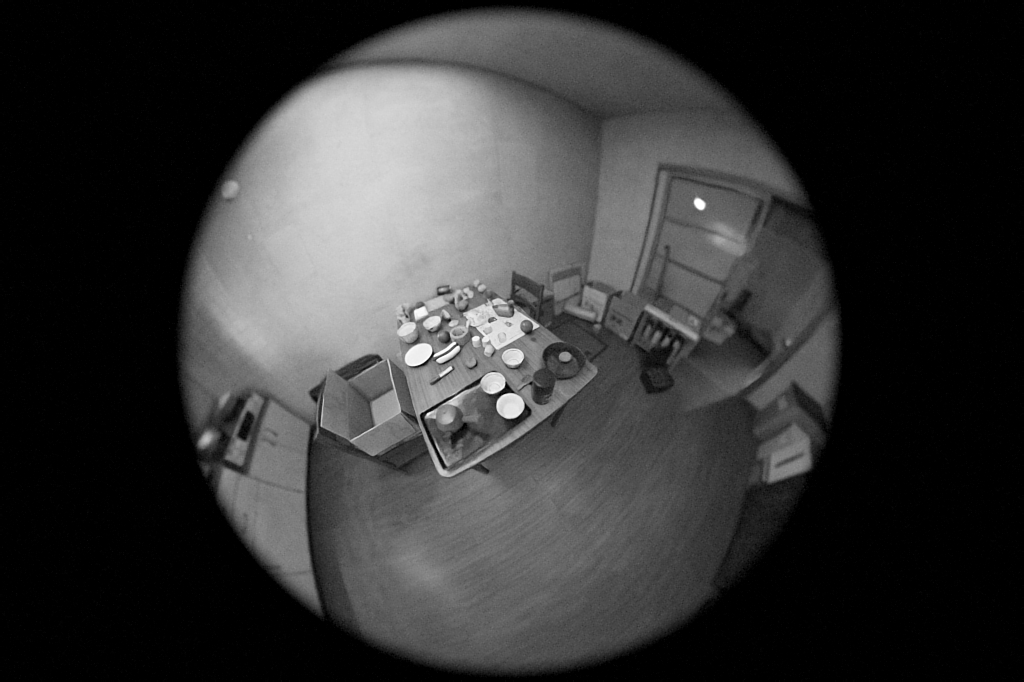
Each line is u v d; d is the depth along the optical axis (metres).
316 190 0.471
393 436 0.661
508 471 1.009
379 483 0.889
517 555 0.606
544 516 0.773
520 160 1.018
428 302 1.283
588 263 2.274
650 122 0.679
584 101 0.736
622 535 0.597
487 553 0.618
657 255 1.397
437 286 1.322
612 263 1.969
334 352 1.031
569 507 0.795
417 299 1.280
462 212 1.085
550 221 1.540
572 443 1.113
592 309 2.113
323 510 0.625
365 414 0.799
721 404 1.028
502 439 0.545
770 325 1.263
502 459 1.074
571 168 1.257
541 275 1.905
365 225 0.771
